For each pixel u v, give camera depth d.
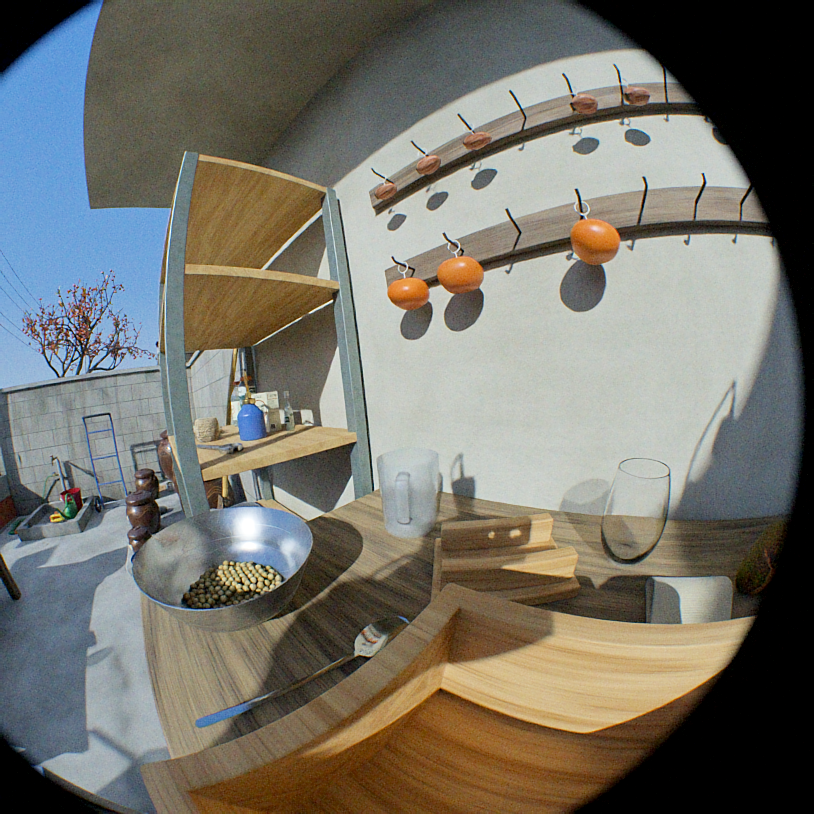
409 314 0.541
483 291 0.403
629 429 0.231
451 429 0.500
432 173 0.396
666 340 0.164
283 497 1.201
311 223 0.763
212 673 0.139
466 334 0.446
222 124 0.694
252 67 0.412
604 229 0.161
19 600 0.493
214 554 0.303
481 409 0.444
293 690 0.131
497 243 0.341
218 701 0.109
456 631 0.092
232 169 0.443
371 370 0.655
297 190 0.576
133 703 0.341
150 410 2.800
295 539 0.294
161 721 0.071
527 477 0.379
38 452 1.795
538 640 0.059
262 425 0.706
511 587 0.187
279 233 0.790
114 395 2.504
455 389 0.483
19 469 1.577
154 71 0.260
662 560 0.107
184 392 0.407
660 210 0.098
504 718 0.058
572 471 0.312
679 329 0.141
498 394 0.414
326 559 0.333
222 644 0.177
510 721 0.054
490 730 0.054
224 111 0.618
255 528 0.331
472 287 0.361
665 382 0.174
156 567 0.223
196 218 0.597
